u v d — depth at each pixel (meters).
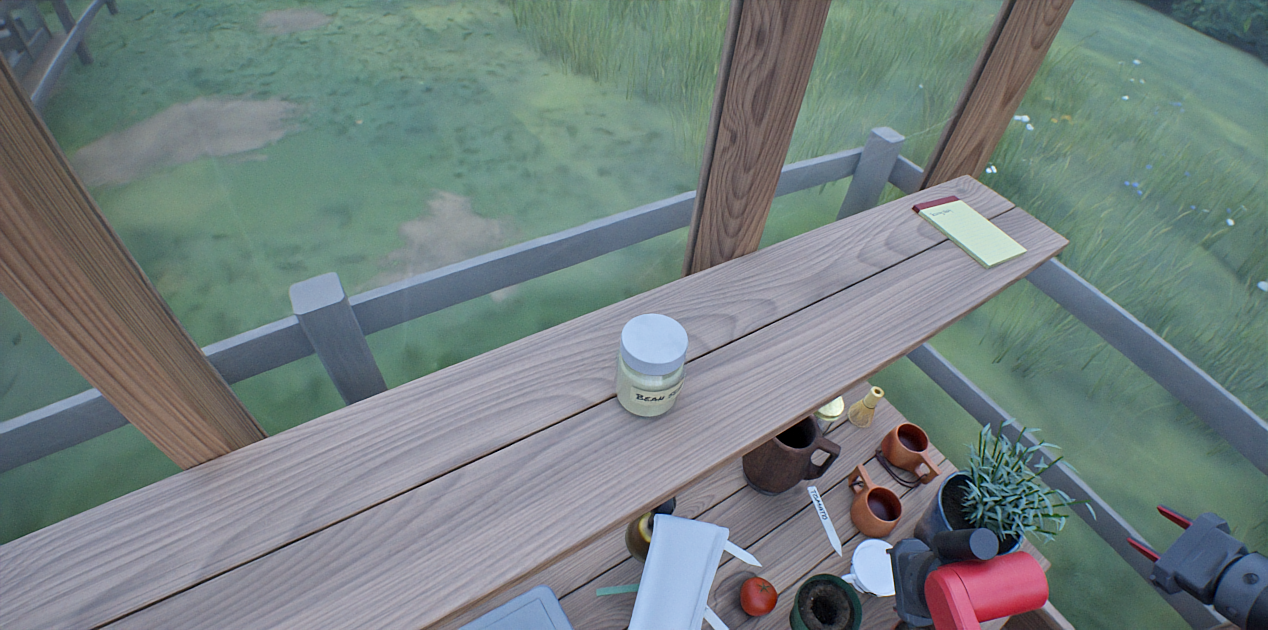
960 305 0.625
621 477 0.428
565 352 0.511
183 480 0.377
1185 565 0.548
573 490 0.416
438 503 0.395
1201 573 0.528
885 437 1.107
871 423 1.168
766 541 0.959
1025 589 0.507
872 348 0.558
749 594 0.839
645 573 0.773
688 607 0.780
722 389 0.500
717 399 0.491
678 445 0.454
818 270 0.640
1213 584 0.512
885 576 0.903
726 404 0.488
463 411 0.454
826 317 0.583
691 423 0.470
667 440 0.456
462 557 0.370
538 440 0.443
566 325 0.535
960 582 0.519
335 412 0.438
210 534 0.353
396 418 0.441
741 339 0.547
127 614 0.308
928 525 0.915
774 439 0.906
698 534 0.810
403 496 0.395
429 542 0.374
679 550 0.794
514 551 0.377
